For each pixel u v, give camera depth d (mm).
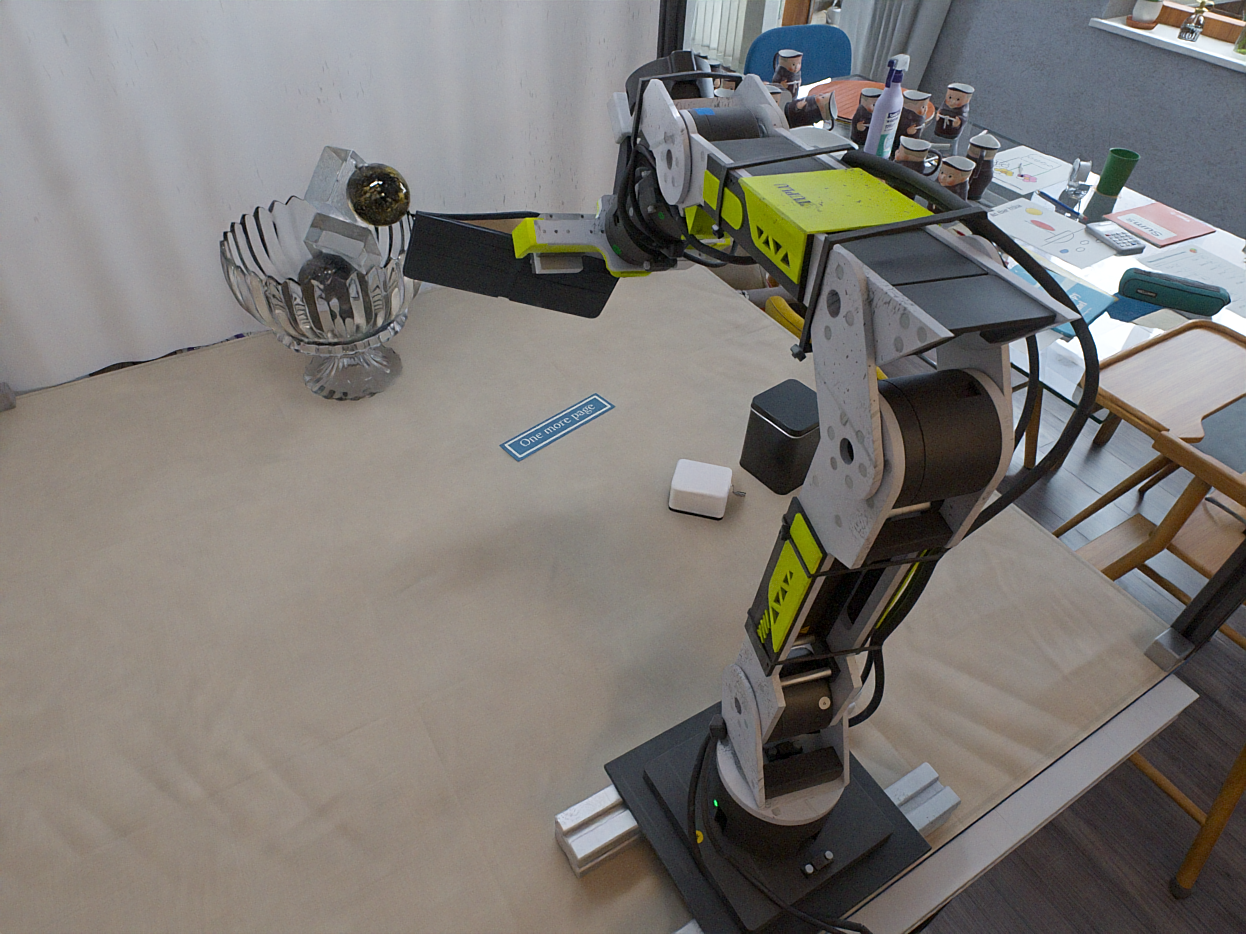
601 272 731
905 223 334
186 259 1049
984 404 330
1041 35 3181
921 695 758
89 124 909
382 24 1006
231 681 743
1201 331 1524
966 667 783
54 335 1023
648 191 541
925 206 1932
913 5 3499
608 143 1277
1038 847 1549
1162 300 1609
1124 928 1444
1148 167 3001
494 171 1218
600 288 747
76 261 993
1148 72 2891
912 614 828
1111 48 2972
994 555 893
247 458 966
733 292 1292
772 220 372
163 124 948
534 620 806
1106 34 2971
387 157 1117
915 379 339
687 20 4827
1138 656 799
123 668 748
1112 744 730
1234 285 1705
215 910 599
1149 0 2831
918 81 3658
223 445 981
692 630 804
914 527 373
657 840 605
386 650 774
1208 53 2686
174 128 958
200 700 727
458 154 1163
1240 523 1424
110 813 649
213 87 945
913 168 1882
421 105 1094
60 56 857
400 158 1124
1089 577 874
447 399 1063
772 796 541
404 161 1129
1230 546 1381
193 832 640
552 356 1143
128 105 913
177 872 618
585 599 828
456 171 1180
